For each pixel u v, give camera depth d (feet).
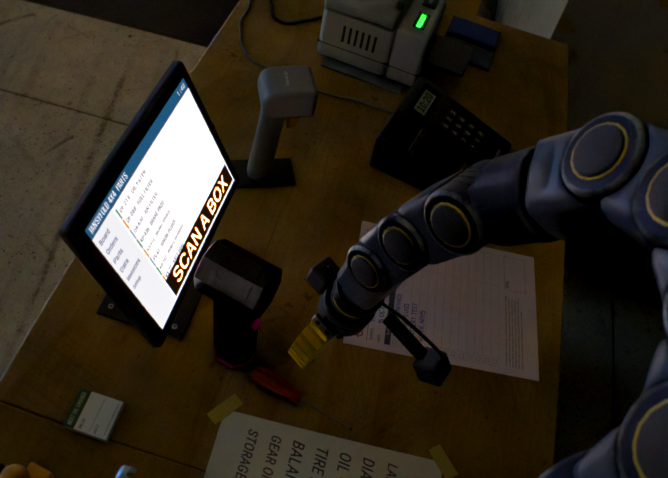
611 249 6.991
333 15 3.706
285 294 2.921
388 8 3.686
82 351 2.600
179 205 2.377
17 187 6.813
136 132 2.128
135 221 2.136
